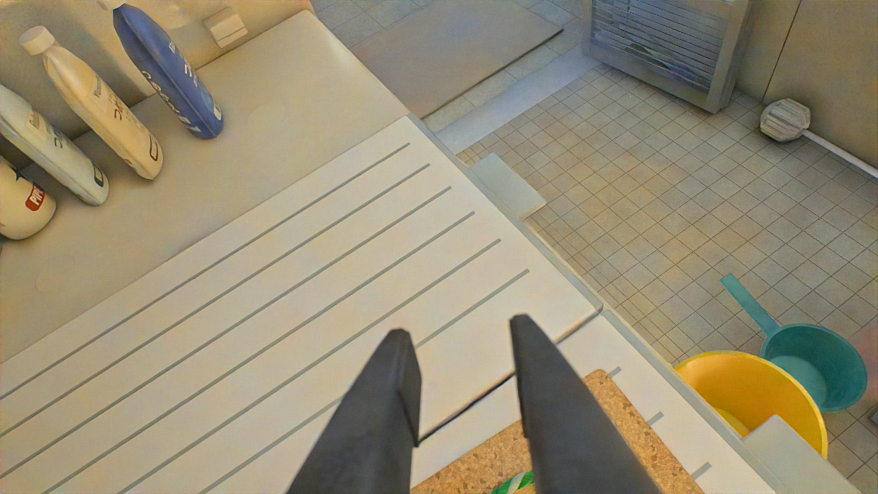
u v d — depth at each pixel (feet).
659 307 3.458
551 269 1.698
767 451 1.295
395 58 5.492
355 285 1.833
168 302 1.978
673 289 3.504
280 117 2.513
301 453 1.549
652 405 1.408
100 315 2.018
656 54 4.630
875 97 3.390
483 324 1.646
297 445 1.565
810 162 3.794
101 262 2.243
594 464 0.283
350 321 1.758
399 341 0.417
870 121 3.507
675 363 3.242
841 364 2.859
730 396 2.891
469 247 1.814
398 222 1.943
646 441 1.354
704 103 4.183
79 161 2.341
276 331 1.801
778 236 3.542
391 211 1.980
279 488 1.506
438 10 5.797
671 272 3.572
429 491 1.404
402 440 0.367
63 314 2.127
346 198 2.067
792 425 2.556
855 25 3.246
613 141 4.300
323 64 2.672
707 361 2.664
